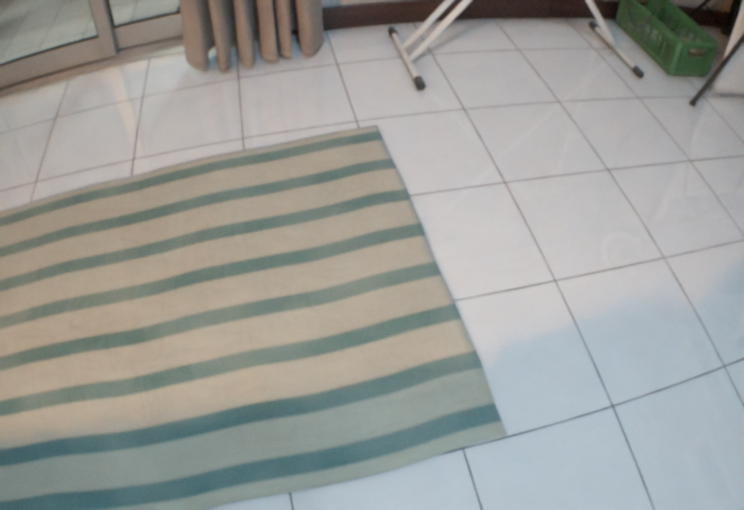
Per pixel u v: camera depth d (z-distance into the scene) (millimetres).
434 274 1174
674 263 1209
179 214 1280
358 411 988
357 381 1026
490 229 1263
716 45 1640
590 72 1703
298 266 1188
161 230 1249
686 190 1366
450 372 1035
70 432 936
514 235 1253
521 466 926
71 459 902
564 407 994
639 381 1023
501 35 1826
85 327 1083
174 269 1180
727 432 942
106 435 939
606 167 1407
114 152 1434
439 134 1468
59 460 898
